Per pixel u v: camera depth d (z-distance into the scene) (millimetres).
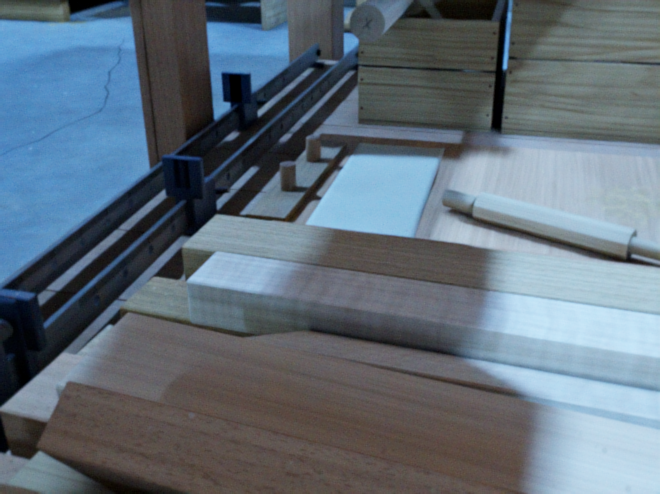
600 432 291
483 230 795
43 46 2290
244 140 1128
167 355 340
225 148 1098
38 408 363
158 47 978
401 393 313
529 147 1087
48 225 1158
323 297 469
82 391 257
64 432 251
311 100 1234
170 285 549
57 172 1356
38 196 1259
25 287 690
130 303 528
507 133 1137
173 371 331
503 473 276
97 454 245
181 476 235
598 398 346
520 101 1112
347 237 559
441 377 340
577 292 485
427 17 1460
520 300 463
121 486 273
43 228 1148
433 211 839
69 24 2598
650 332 430
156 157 1049
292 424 301
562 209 841
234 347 342
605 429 292
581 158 982
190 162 801
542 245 763
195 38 1018
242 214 892
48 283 723
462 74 1120
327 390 316
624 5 1025
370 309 456
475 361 433
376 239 555
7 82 1918
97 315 672
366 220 820
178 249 813
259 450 234
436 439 291
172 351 342
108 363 337
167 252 807
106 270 683
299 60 1411
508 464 280
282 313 476
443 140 1118
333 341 426
